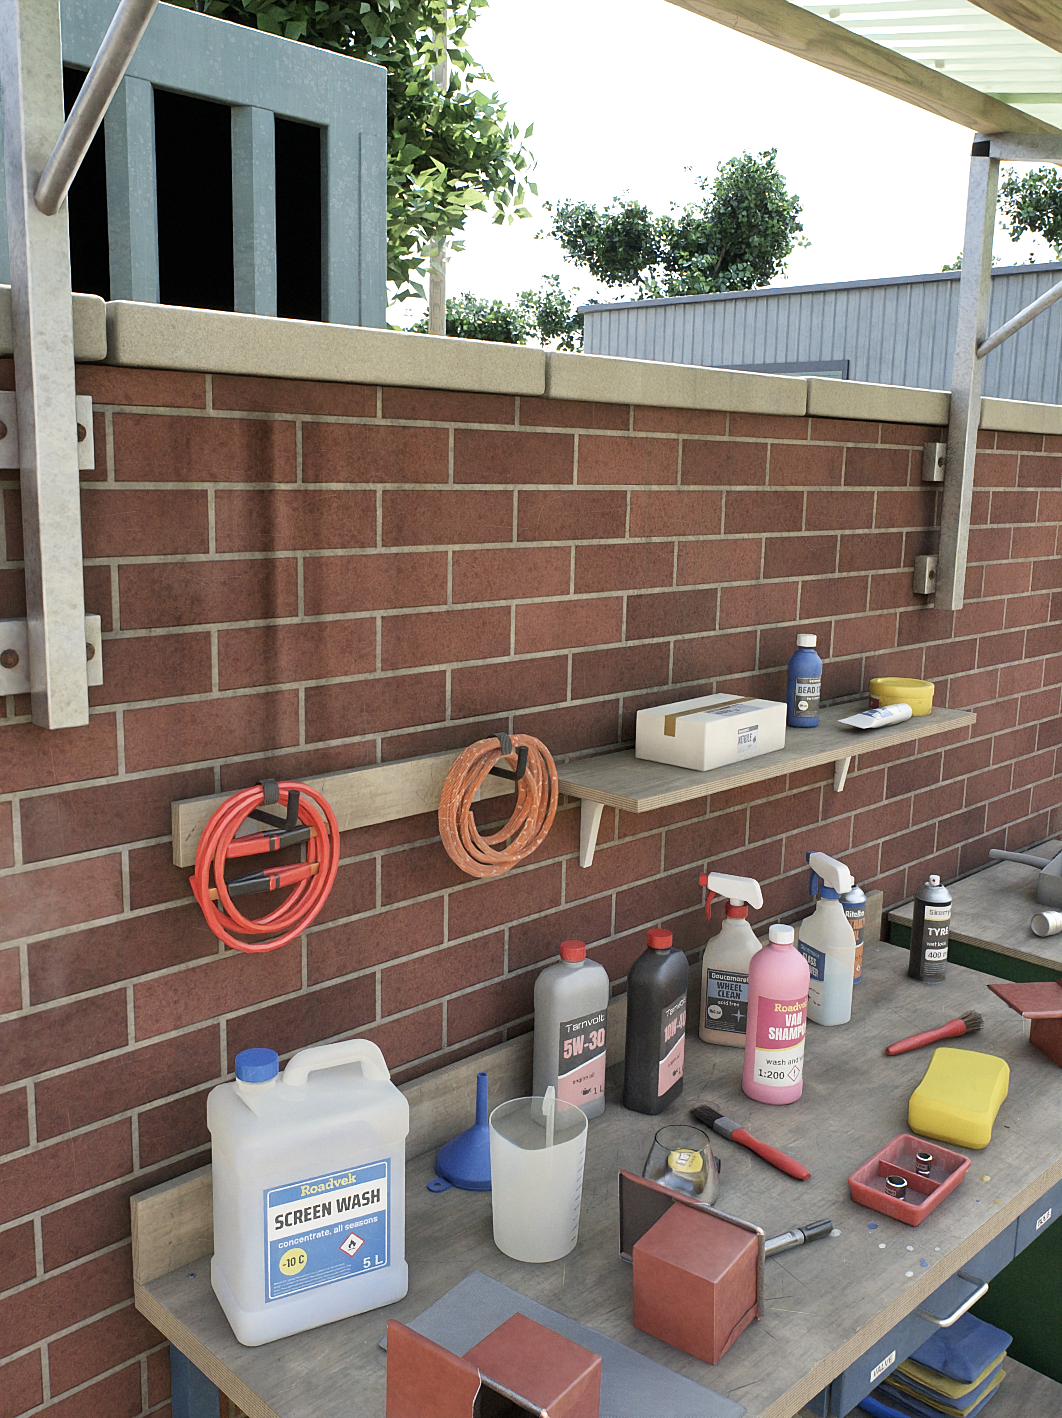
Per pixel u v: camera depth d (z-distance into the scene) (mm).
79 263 2423
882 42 1954
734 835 2141
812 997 2115
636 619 1880
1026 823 2976
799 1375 1291
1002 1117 1818
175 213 2544
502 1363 1143
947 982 2294
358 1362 1295
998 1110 1837
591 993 1745
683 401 1844
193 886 1346
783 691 2181
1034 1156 1716
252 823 1431
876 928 2475
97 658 1265
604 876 1915
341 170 2765
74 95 2371
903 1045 2006
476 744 1584
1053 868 2687
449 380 1533
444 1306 1379
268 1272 1305
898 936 2541
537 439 1685
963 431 2369
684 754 1796
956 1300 1662
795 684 2092
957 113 2149
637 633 1886
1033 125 2319
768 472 2058
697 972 2070
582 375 1691
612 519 1811
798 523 2139
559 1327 1350
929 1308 1605
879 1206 1574
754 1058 1841
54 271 1140
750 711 1856
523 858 1784
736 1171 1662
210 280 2618
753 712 1858
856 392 2159
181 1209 1429
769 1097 1835
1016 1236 1782
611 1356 1308
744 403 1946
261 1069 1308
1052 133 2375
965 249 2327
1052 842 3040
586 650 1813
